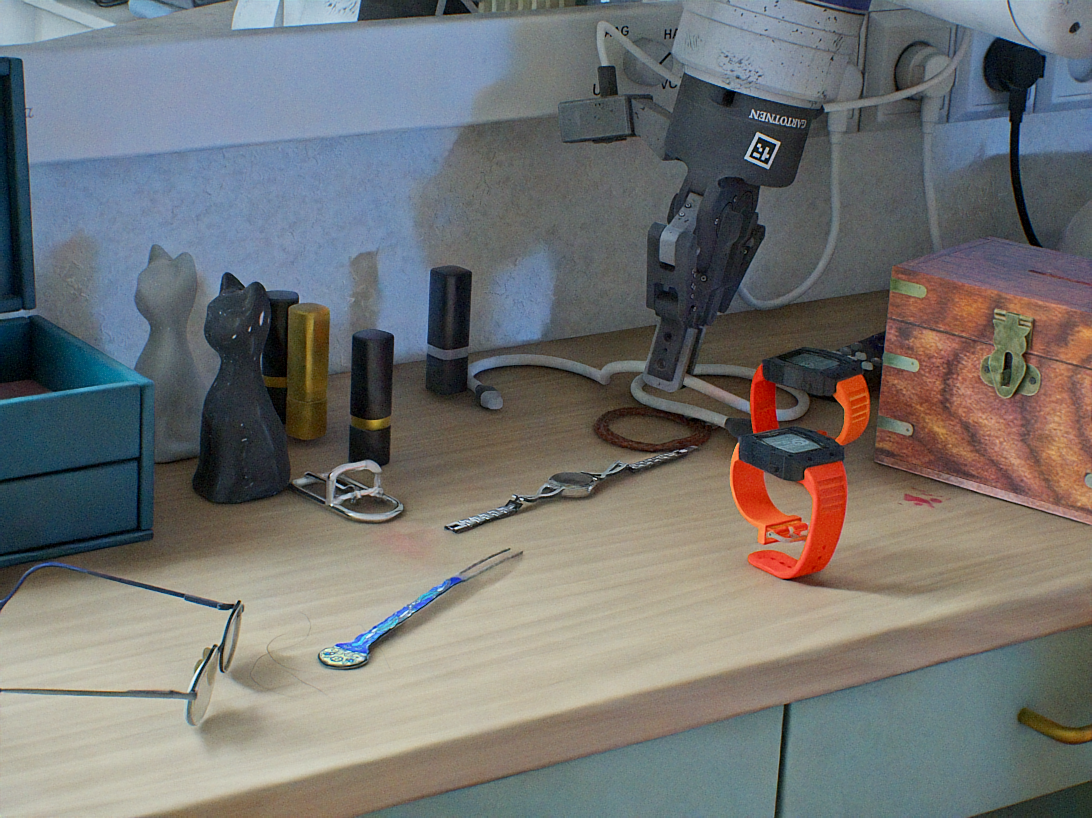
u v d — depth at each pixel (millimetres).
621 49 1611
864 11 1446
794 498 1428
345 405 1539
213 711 1135
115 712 1129
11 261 1394
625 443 1491
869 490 1446
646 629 1245
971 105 1844
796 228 1797
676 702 1190
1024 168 1908
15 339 1382
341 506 1367
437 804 1144
